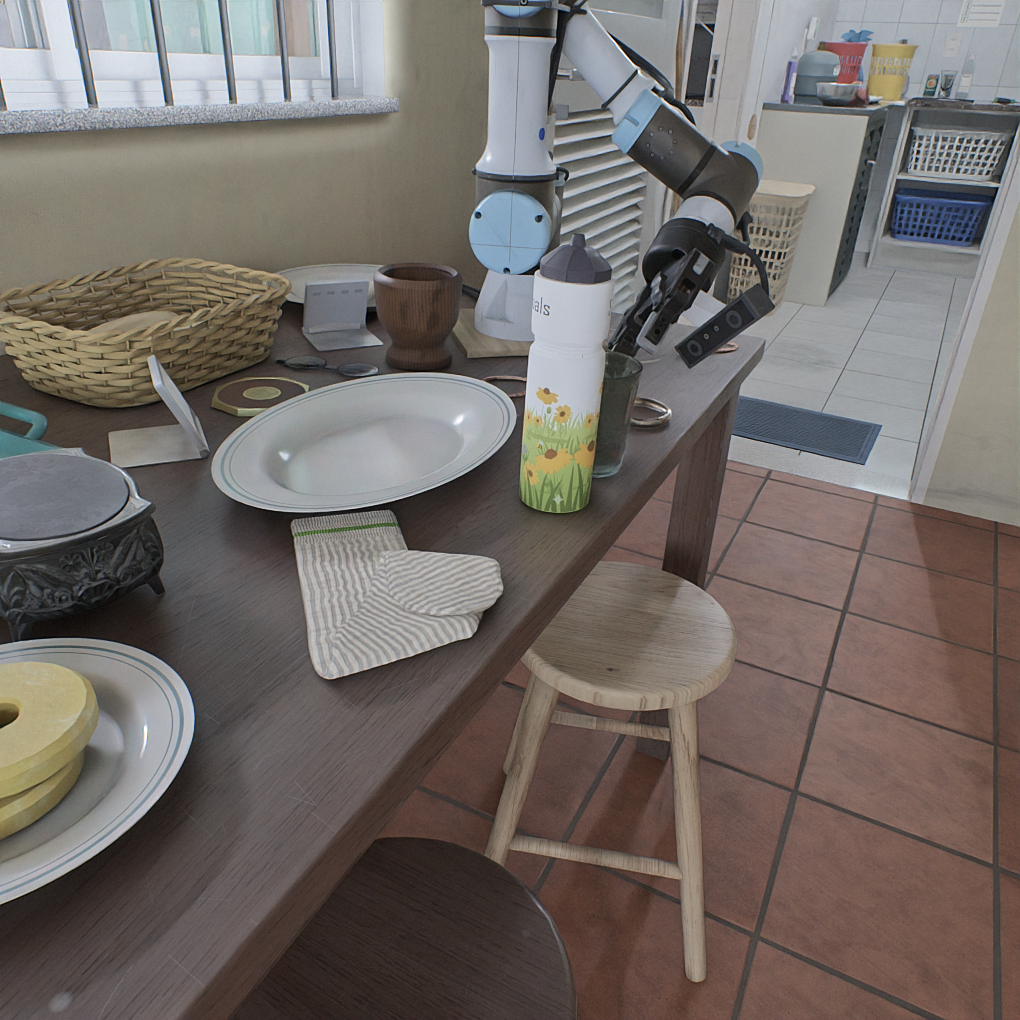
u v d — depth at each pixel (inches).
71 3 39.77
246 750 18.42
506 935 27.94
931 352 147.36
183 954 14.37
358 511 27.91
